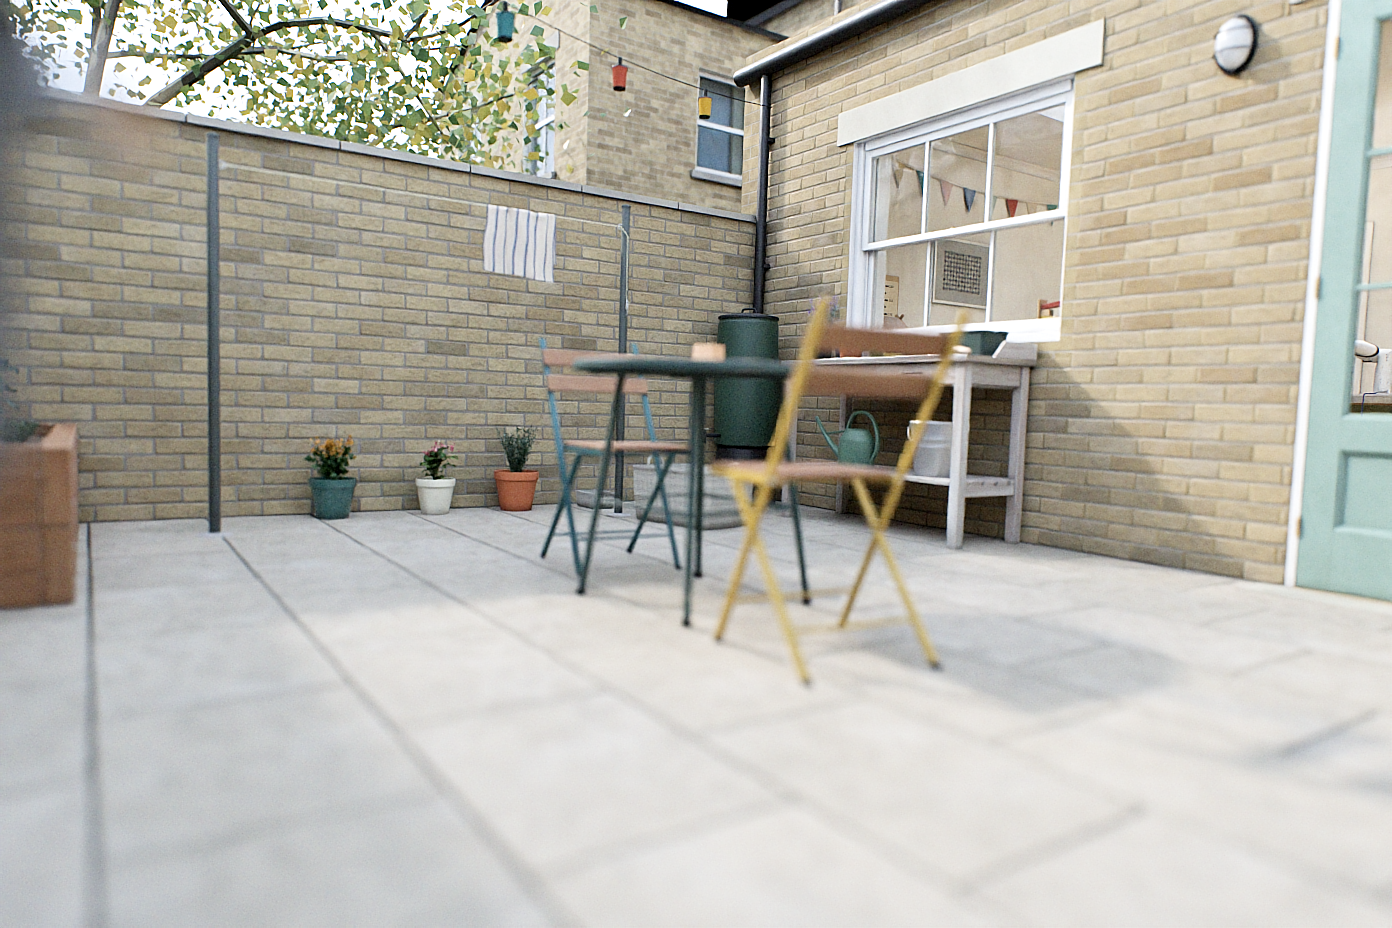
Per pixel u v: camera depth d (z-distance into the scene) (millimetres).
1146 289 3753
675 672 2036
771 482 2080
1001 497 4361
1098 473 3940
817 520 4853
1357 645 2488
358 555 3378
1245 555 3444
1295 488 3299
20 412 3788
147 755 1486
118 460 3997
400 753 1530
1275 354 3348
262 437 4317
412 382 4701
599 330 5290
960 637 2435
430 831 1258
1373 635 2612
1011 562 3688
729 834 1277
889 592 3001
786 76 5651
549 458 5169
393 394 4649
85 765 1443
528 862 1185
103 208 3897
